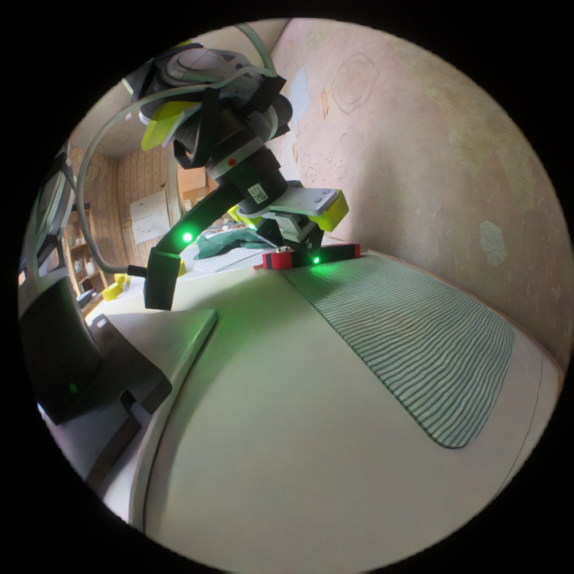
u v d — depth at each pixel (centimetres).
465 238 14.2
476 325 8.7
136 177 127.6
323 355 9.2
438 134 10.3
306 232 15.6
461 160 9.7
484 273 12.5
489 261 11.4
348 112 22.7
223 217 352.0
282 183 14.1
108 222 117.3
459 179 11.5
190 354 8.6
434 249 19.6
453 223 15.3
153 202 153.5
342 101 21.9
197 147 7.7
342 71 14.2
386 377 7.1
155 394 5.1
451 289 14.2
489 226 10.1
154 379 5.5
